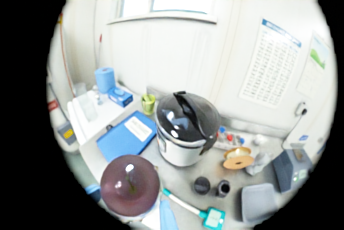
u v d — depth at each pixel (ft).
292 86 1.124
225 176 0.824
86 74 2.621
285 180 0.439
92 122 0.999
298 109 1.110
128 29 1.812
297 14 0.668
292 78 1.087
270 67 1.204
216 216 0.337
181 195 0.574
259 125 1.541
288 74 1.094
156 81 2.045
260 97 1.428
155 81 2.055
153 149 1.031
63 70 0.940
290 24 0.814
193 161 0.821
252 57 1.272
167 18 1.477
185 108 0.896
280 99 1.284
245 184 0.678
